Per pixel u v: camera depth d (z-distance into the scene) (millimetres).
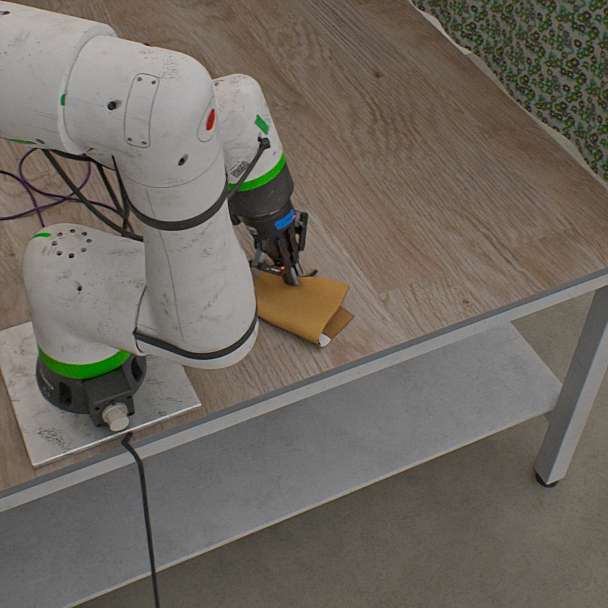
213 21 2101
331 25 2087
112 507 1797
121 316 1214
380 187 1719
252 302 1188
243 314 1167
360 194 1707
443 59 1995
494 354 2044
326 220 1661
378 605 1903
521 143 1803
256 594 1920
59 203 1695
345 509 2050
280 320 1475
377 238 1629
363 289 1548
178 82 867
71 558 1726
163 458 1870
